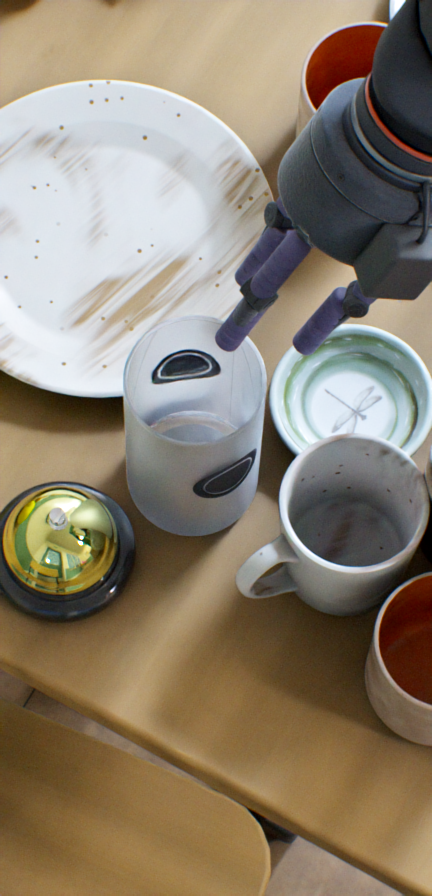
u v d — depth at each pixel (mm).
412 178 1215
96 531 1409
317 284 1523
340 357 1494
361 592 1397
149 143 1543
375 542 1456
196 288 1512
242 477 1403
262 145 1556
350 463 1417
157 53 1579
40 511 1406
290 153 1255
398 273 1223
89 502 1417
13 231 1523
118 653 1435
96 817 1690
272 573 1455
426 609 1435
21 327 1496
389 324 1514
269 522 1466
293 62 1578
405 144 1206
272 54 1580
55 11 1588
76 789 1697
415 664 1435
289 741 1418
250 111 1565
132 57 1577
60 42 1580
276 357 1504
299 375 1487
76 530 1402
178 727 1420
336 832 1400
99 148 1545
